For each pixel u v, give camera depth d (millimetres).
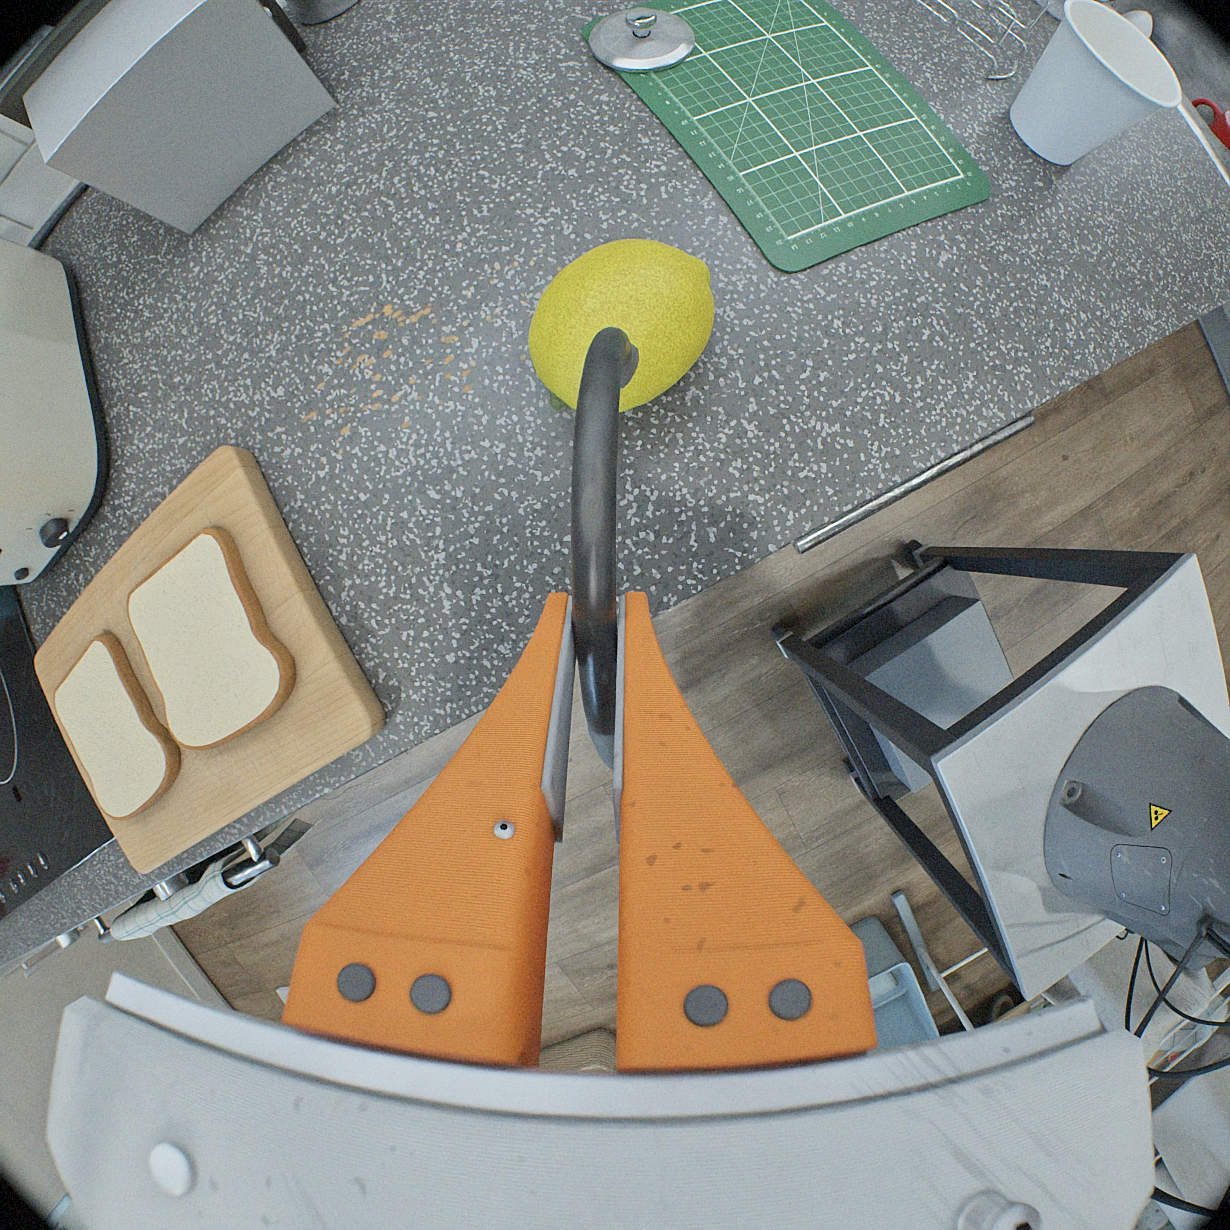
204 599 281
